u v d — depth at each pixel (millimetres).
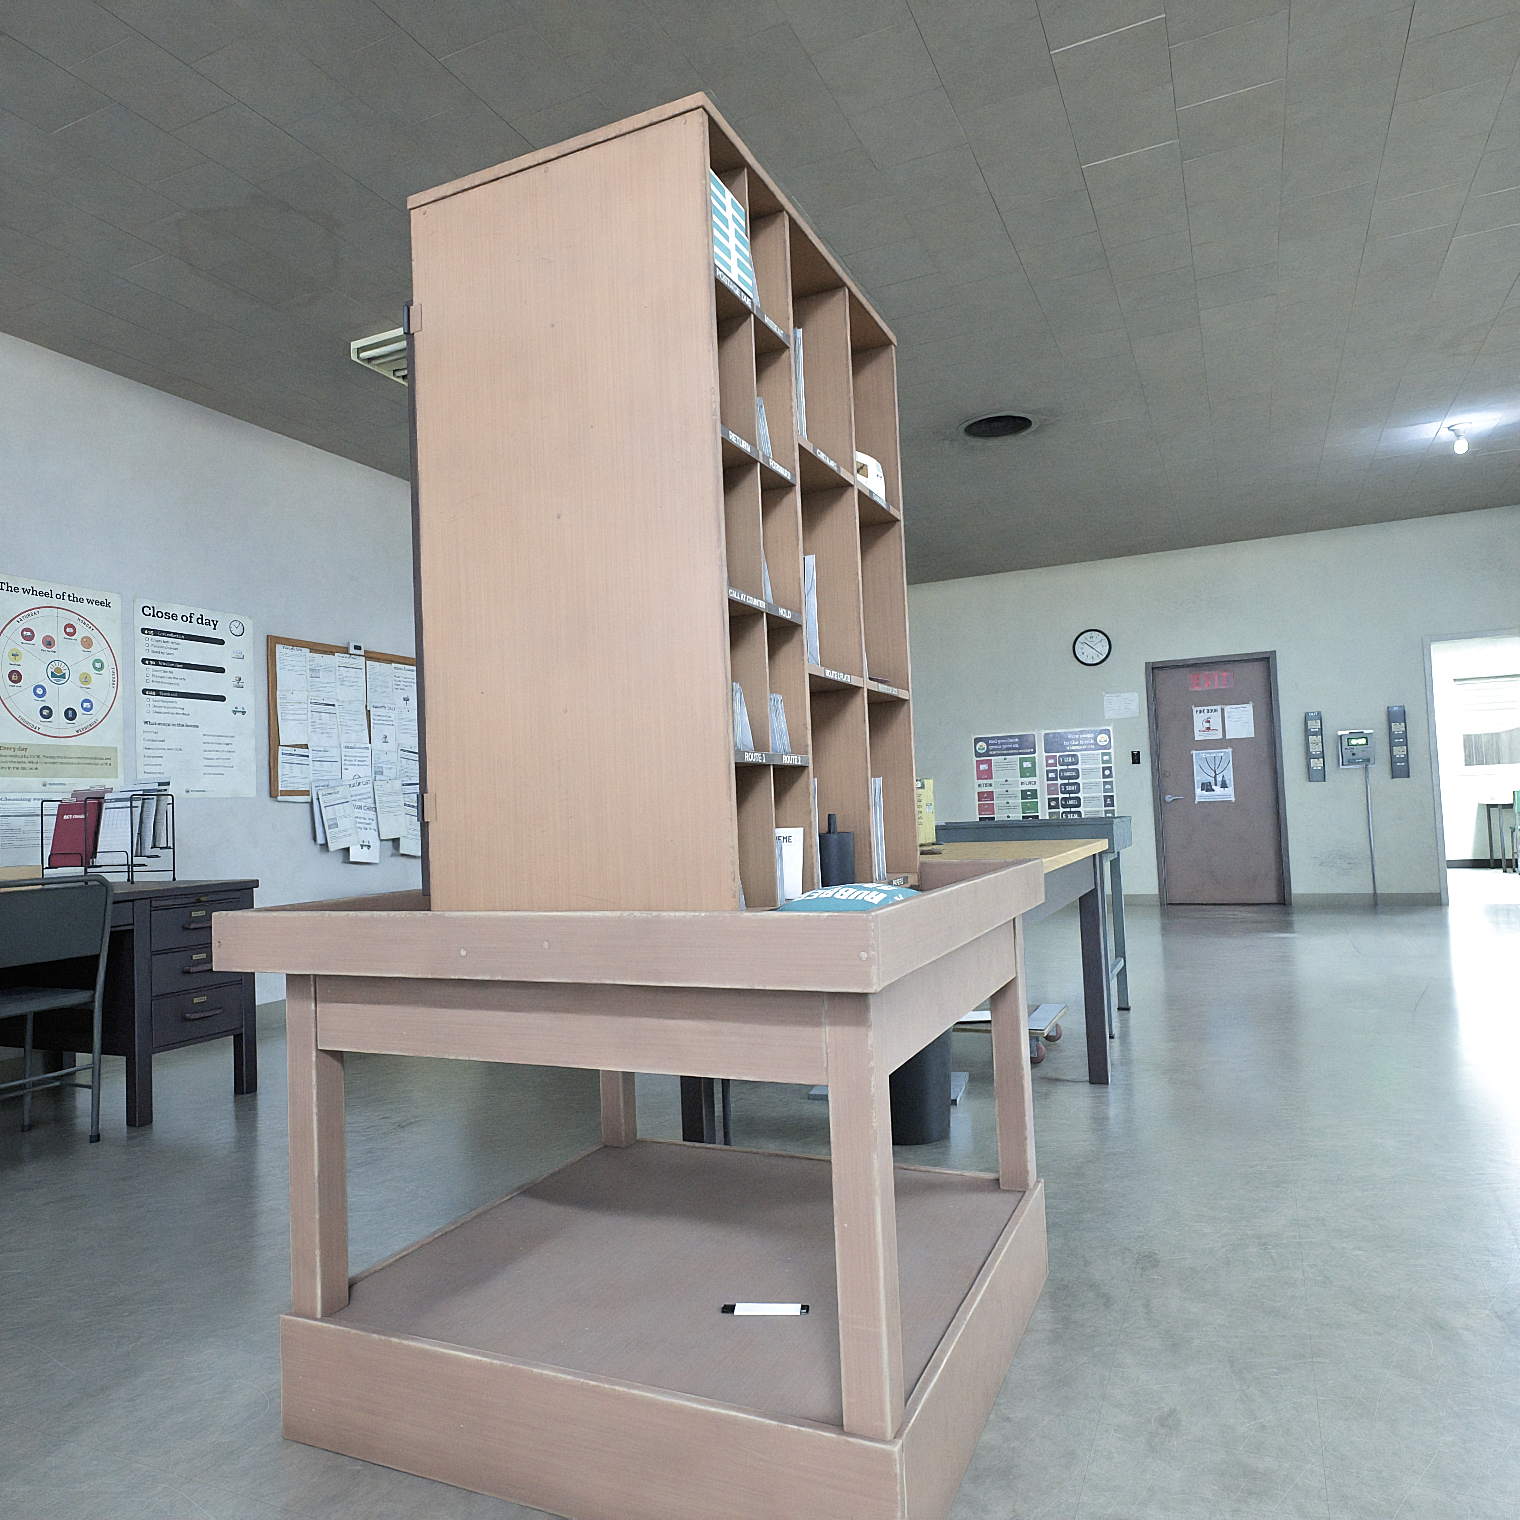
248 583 5413
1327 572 8714
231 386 5021
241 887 3937
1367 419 6135
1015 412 5764
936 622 10070
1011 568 9652
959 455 6452
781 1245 1900
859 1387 1311
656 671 1570
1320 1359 1798
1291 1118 3112
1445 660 11938
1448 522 8373
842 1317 1323
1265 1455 1546
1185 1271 2146
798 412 1877
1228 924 7698
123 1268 2390
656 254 1587
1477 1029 4135
